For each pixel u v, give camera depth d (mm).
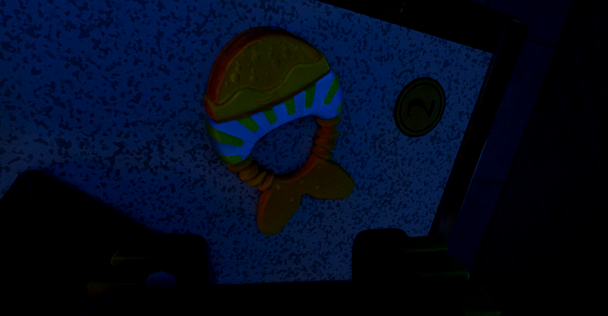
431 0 317
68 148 266
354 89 320
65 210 251
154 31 261
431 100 345
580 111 1508
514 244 1619
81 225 254
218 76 260
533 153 1496
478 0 1221
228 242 326
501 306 1715
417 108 343
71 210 254
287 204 320
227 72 258
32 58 244
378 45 315
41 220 246
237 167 289
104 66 258
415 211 380
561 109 1473
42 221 246
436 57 335
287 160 320
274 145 313
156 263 107
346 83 316
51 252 270
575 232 1723
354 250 120
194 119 287
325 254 361
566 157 1561
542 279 1749
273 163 317
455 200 391
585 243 1770
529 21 1306
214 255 325
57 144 263
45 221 246
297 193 319
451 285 96
